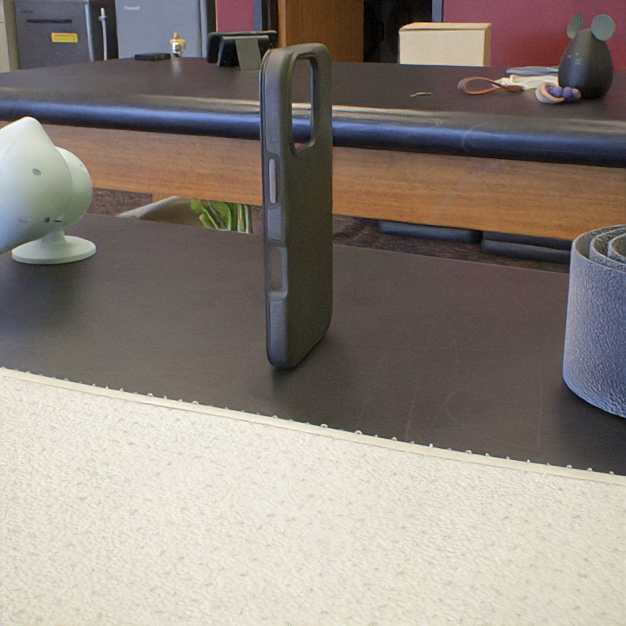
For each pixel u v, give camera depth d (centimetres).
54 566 33.5
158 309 60.6
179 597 31.7
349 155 159.2
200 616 30.8
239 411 46.3
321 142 51.6
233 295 63.0
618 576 32.5
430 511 36.6
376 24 783.3
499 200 149.4
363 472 39.5
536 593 31.7
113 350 54.0
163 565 33.4
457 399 47.3
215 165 172.1
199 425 43.8
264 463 40.3
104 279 66.7
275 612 30.9
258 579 32.6
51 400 46.5
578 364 46.8
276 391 48.5
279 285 64.9
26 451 41.6
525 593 31.7
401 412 46.0
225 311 60.1
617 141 134.6
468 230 371.4
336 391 48.4
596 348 45.2
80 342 55.3
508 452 42.1
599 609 30.9
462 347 53.8
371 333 56.1
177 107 167.7
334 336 55.7
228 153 170.1
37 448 41.8
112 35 636.2
